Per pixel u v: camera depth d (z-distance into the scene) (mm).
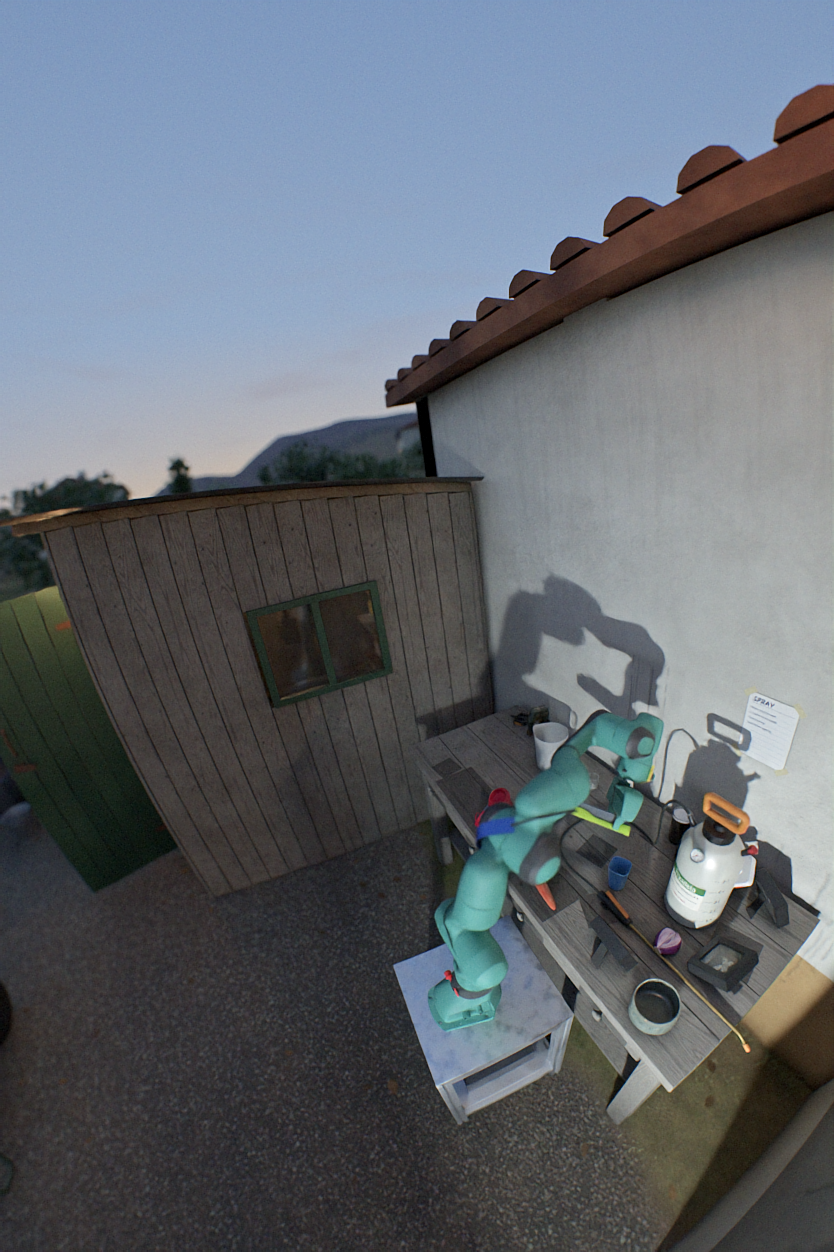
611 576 1388
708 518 988
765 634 911
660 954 851
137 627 1553
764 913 873
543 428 1489
